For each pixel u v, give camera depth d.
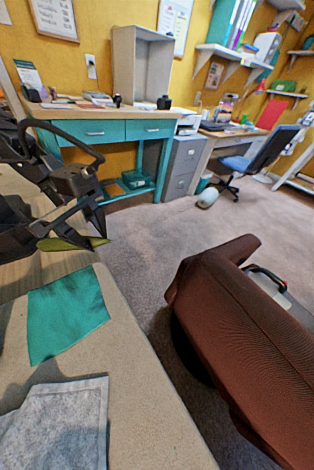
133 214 1.605
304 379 0.222
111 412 0.198
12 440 0.152
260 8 1.413
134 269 1.154
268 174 2.767
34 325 0.252
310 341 0.230
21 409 0.172
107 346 0.244
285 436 0.297
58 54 0.918
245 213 1.856
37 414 0.174
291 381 0.233
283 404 0.264
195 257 0.430
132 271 1.140
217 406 0.706
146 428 0.192
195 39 1.281
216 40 1.257
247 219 1.773
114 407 0.201
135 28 0.797
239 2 1.135
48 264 0.416
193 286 0.450
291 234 1.669
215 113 1.787
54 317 0.264
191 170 1.658
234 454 0.618
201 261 0.390
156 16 1.049
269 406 0.302
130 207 1.684
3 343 0.233
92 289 0.304
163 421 0.197
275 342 0.249
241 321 0.292
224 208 1.882
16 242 0.413
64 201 0.223
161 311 0.967
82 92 1.020
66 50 0.925
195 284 0.432
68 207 0.590
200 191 2.011
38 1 0.760
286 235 1.647
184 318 0.658
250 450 0.630
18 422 0.163
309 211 2.065
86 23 0.898
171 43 0.963
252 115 2.522
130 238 1.367
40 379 0.211
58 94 0.985
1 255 0.410
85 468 0.160
